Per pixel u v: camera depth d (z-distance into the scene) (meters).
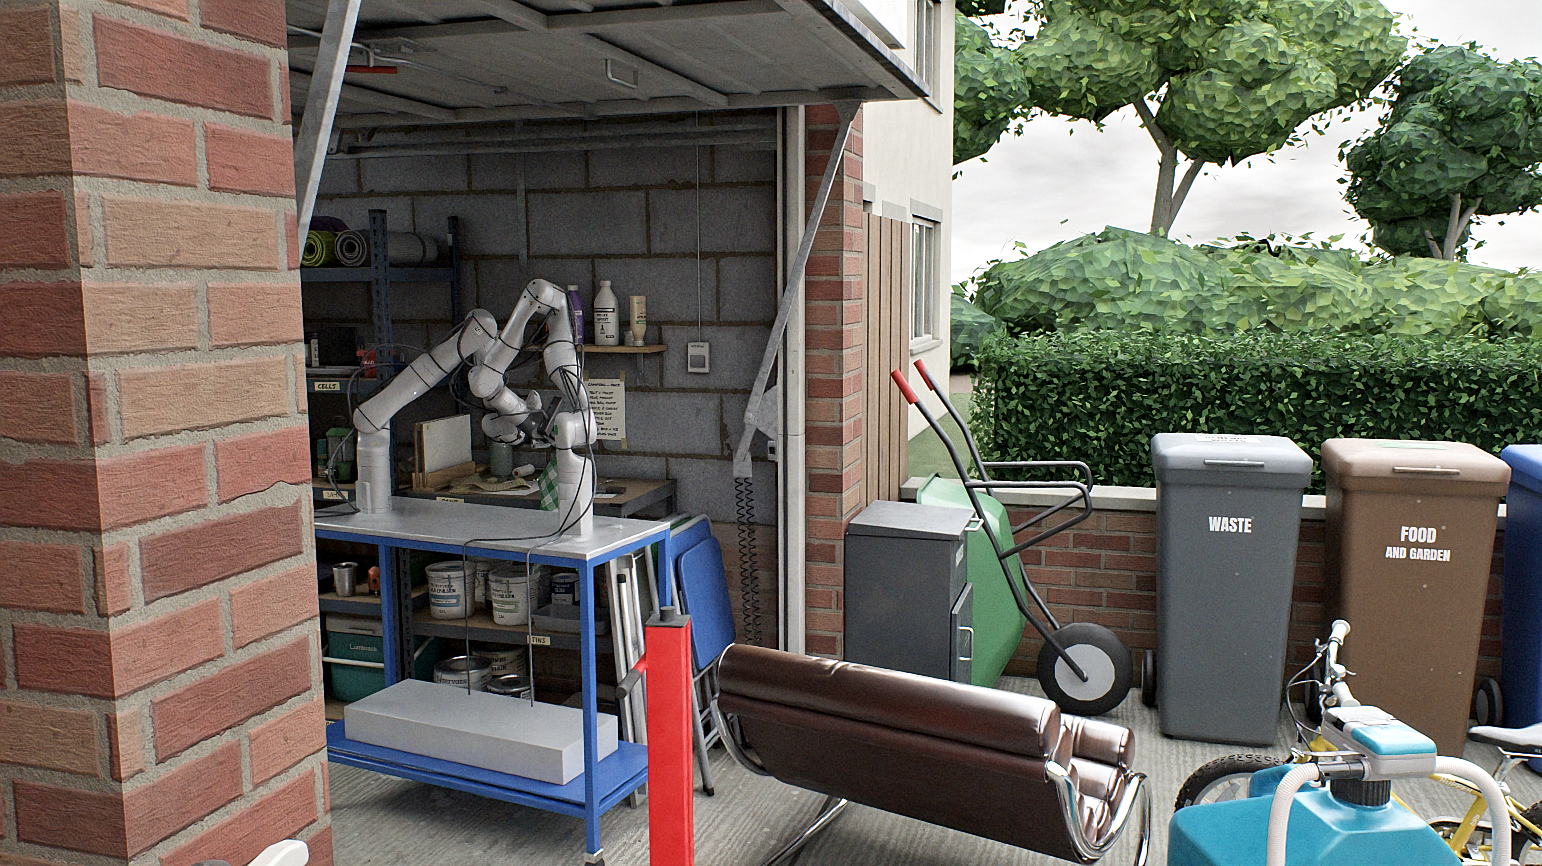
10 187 0.980
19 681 1.048
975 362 4.916
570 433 3.103
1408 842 1.948
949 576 3.574
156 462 1.052
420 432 3.762
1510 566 3.866
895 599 3.634
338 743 3.437
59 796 1.052
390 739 3.391
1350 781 1.976
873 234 4.032
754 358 3.828
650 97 3.514
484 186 4.038
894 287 4.422
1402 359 4.358
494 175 4.022
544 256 4.005
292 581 1.230
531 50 2.789
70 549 1.011
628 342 3.857
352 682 4.089
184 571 1.088
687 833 1.992
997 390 4.969
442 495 3.717
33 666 1.041
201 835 1.119
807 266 3.567
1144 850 3.064
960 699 2.456
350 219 4.213
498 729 3.275
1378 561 3.688
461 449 3.950
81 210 0.968
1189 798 2.961
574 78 3.178
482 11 2.384
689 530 3.699
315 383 3.805
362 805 3.522
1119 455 4.823
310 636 1.260
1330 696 2.656
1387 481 3.622
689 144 3.572
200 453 1.102
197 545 1.102
